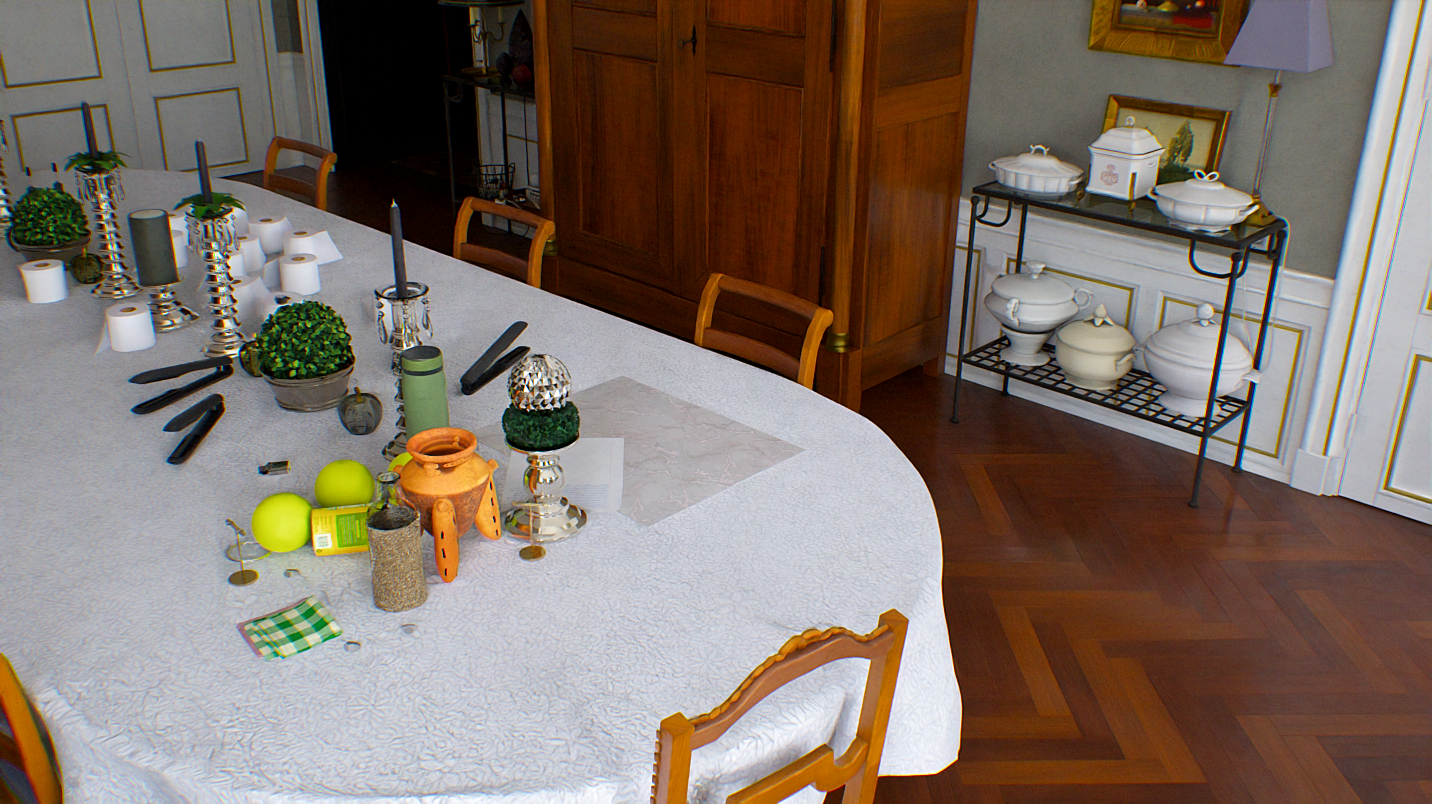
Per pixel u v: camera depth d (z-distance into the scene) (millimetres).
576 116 4847
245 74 7206
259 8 7130
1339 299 3641
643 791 1555
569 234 5074
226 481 2256
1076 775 2662
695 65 4324
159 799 1628
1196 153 3814
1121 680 2970
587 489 2241
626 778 1548
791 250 4269
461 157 7831
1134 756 2721
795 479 2292
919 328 4478
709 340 2921
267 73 7269
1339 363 3700
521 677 1736
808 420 2525
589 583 1960
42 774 1707
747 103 4225
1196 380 3699
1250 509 3754
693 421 2514
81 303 3110
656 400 2607
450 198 6923
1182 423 4118
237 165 7316
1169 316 4050
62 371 2712
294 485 2245
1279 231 3684
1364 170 3498
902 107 4036
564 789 1524
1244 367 3685
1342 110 3529
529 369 1989
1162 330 3815
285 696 1690
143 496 2200
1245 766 2695
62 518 2124
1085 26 3981
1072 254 4218
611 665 1764
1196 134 3809
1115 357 3896
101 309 3072
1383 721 2842
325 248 3425
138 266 2905
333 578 1963
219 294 2754
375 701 1683
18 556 2006
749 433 2466
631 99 4628
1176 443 4131
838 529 2125
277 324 2493
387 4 7743
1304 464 3841
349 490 2105
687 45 4324
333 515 1998
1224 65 3680
